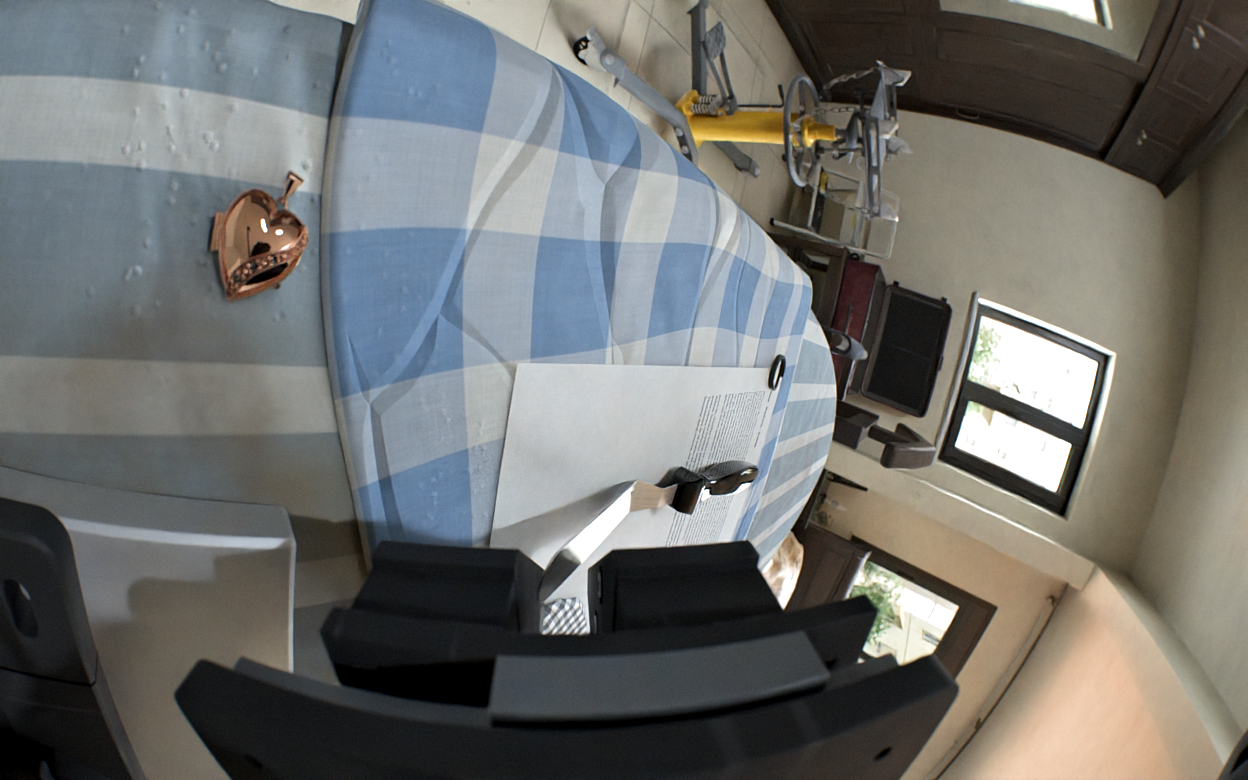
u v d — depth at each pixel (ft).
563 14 3.298
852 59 5.965
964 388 6.245
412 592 0.193
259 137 0.212
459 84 0.294
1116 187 3.373
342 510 0.337
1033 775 2.965
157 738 0.167
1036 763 3.105
